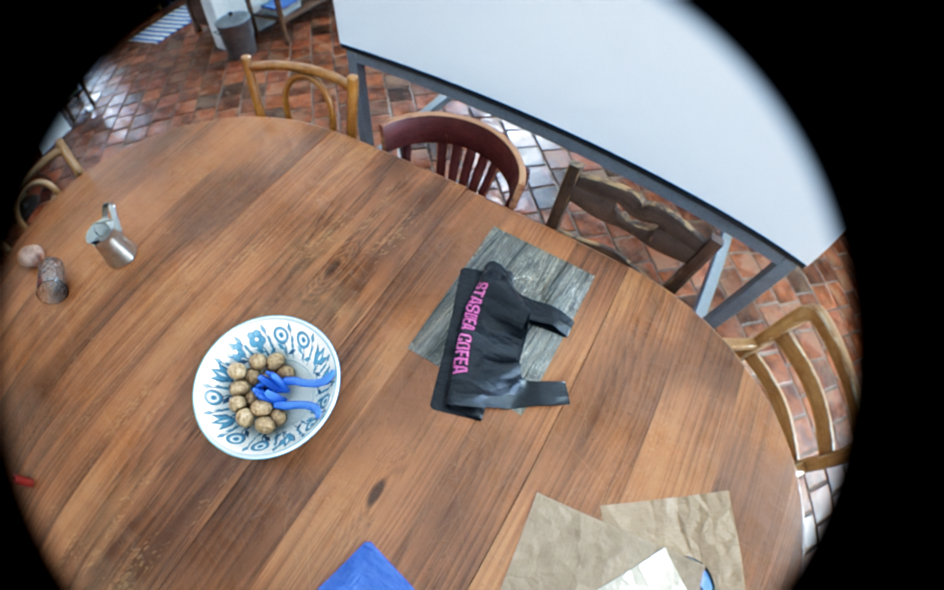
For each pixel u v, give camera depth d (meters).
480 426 0.724
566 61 0.910
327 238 0.903
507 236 0.907
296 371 0.719
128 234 0.915
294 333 0.696
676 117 0.853
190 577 0.609
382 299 0.836
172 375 0.760
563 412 0.736
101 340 0.792
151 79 2.524
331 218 0.928
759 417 0.729
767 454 0.697
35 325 0.807
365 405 0.739
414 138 1.102
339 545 0.639
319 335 0.669
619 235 1.880
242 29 2.367
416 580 0.618
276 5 2.339
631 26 0.751
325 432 0.717
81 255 0.890
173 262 0.876
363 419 0.728
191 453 0.697
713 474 0.685
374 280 0.855
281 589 0.608
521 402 0.740
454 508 0.665
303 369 0.715
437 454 0.702
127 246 0.856
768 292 1.761
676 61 0.752
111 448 0.696
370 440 0.712
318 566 0.624
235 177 0.990
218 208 0.944
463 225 0.921
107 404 0.732
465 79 1.125
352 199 0.953
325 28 2.730
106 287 0.849
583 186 0.871
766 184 0.825
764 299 1.743
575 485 0.681
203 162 1.018
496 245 0.896
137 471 0.680
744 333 1.669
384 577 0.615
